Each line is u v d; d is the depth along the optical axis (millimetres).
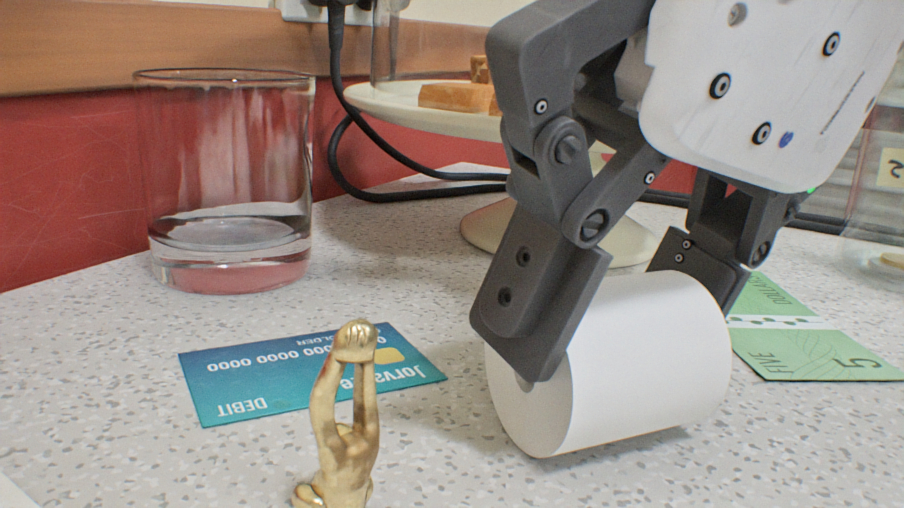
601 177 156
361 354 143
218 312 288
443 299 317
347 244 390
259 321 282
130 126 355
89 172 339
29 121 306
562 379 180
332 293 317
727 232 216
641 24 144
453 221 450
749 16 137
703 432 218
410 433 209
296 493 160
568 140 144
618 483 190
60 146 322
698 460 202
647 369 185
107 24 322
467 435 210
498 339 186
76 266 344
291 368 243
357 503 162
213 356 248
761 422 225
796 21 144
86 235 345
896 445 213
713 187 220
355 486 158
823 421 227
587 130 173
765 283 361
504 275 176
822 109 170
